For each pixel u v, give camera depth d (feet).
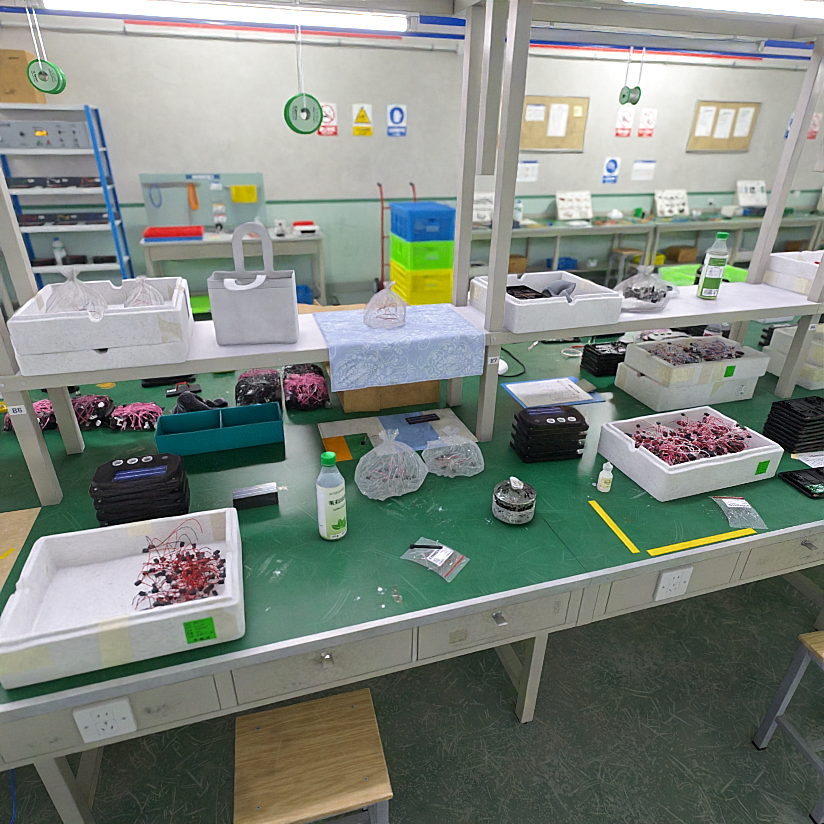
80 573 3.731
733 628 6.530
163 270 17.780
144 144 16.132
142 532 3.847
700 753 5.200
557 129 19.372
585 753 5.189
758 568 4.439
